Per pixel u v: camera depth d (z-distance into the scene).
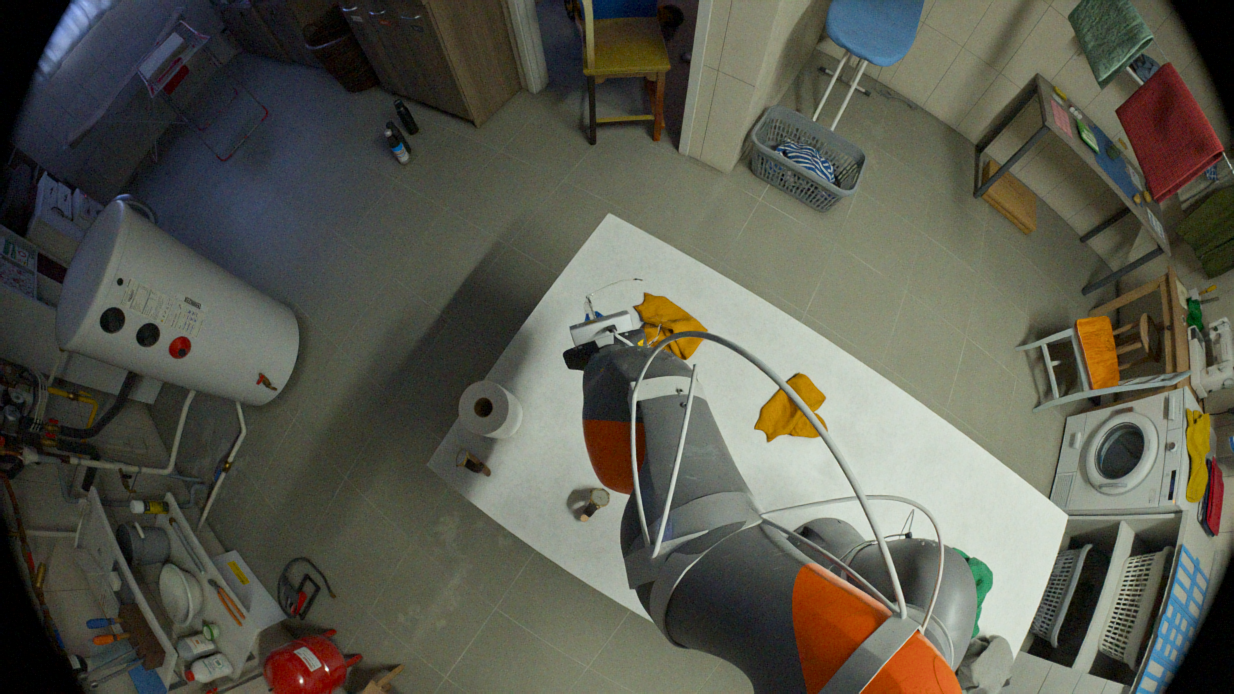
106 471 1.041
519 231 1.951
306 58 2.443
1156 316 1.394
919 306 1.812
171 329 0.989
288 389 1.727
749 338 0.939
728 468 0.360
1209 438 0.661
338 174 2.131
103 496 0.931
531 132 2.151
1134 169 1.263
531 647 1.397
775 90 1.917
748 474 0.849
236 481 1.574
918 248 1.914
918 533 0.787
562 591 1.474
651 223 1.950
